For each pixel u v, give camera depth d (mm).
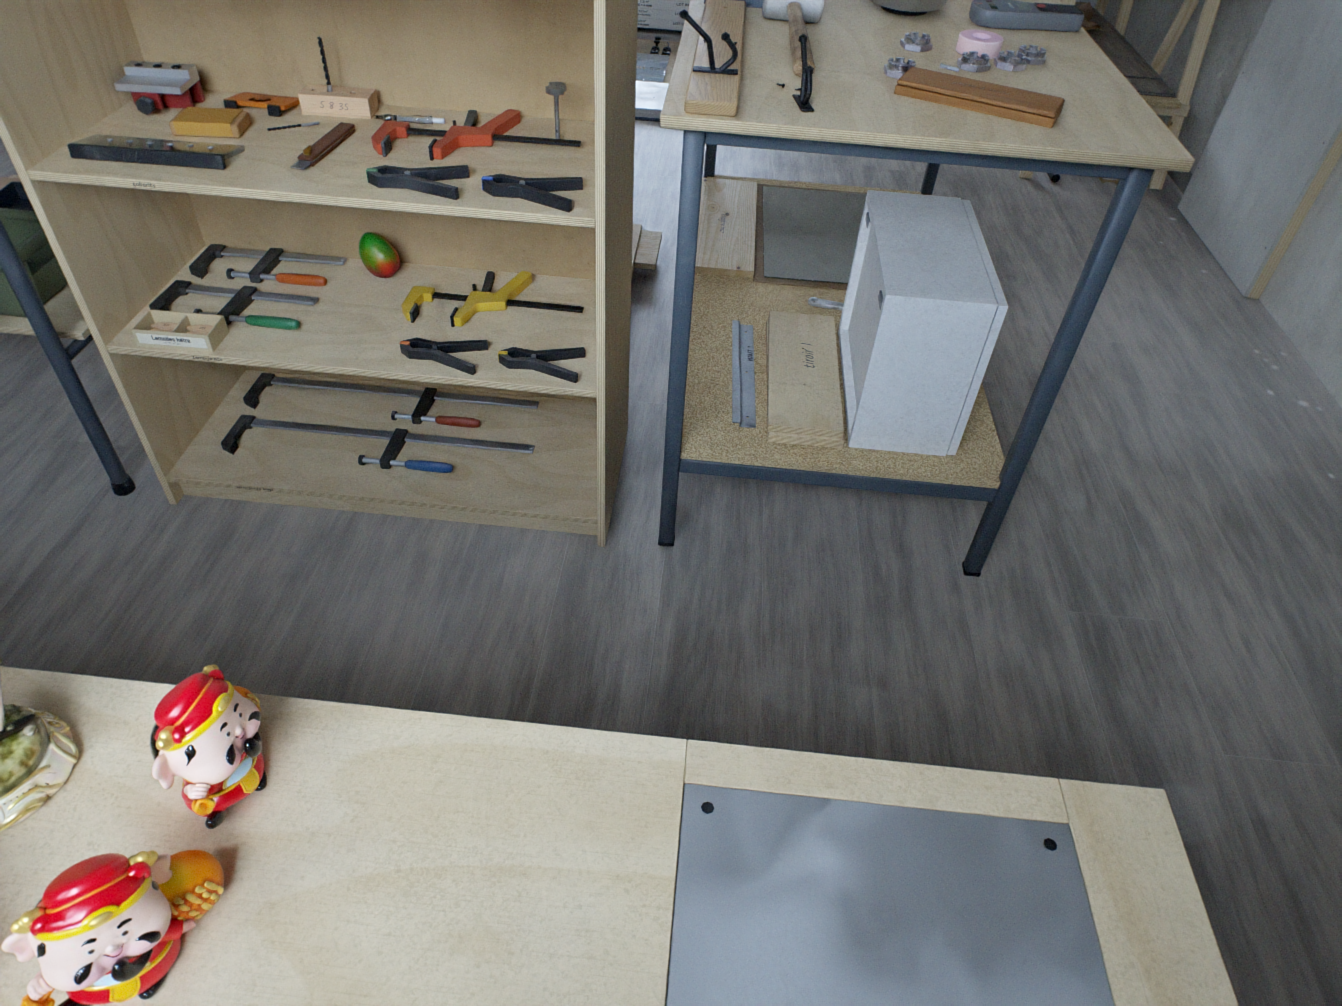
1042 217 2968
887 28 1517
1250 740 1519
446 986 447
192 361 1811
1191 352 2405
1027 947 475
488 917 473
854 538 1828
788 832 515
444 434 1890
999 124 1213
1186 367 2350
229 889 477
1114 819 531
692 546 1790
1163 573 1798
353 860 491
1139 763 1477
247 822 504
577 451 1870
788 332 1871
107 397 2046
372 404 1952
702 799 528
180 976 445
